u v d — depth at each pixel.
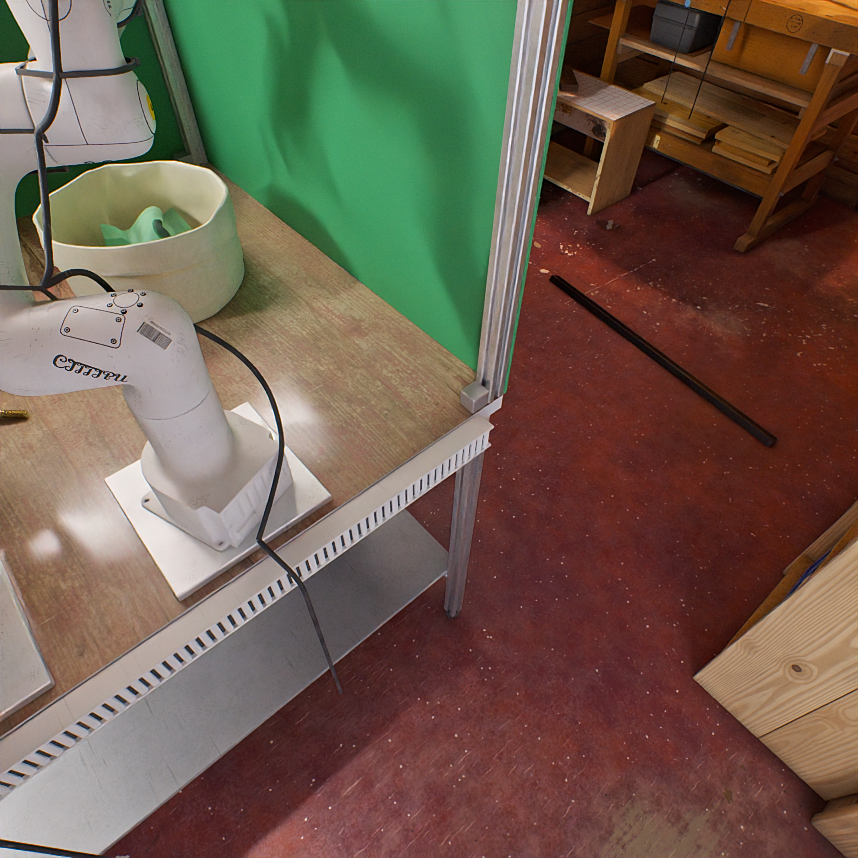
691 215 2.635
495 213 0.614
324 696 1.319
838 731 1.072
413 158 0.718
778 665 1.108
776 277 2.346
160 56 1.079
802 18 1.944
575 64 3.062
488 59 0.558
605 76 2.592
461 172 0.666
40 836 0.963
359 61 0.704
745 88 2.787
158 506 0.683
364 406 0.811
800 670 1.069
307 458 0.753
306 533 0.687
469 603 1.463
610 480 1.706
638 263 2.395
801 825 1.176
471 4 0.542
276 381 0.840
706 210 2.663
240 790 1.202
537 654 1.385
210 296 0.900
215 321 0.921
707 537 1.590
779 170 2.240
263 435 0.664
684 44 2.324
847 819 1.083
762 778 1.228
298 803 1.188
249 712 1.086
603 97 2.434
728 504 1.659
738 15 2.079
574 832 1.163
